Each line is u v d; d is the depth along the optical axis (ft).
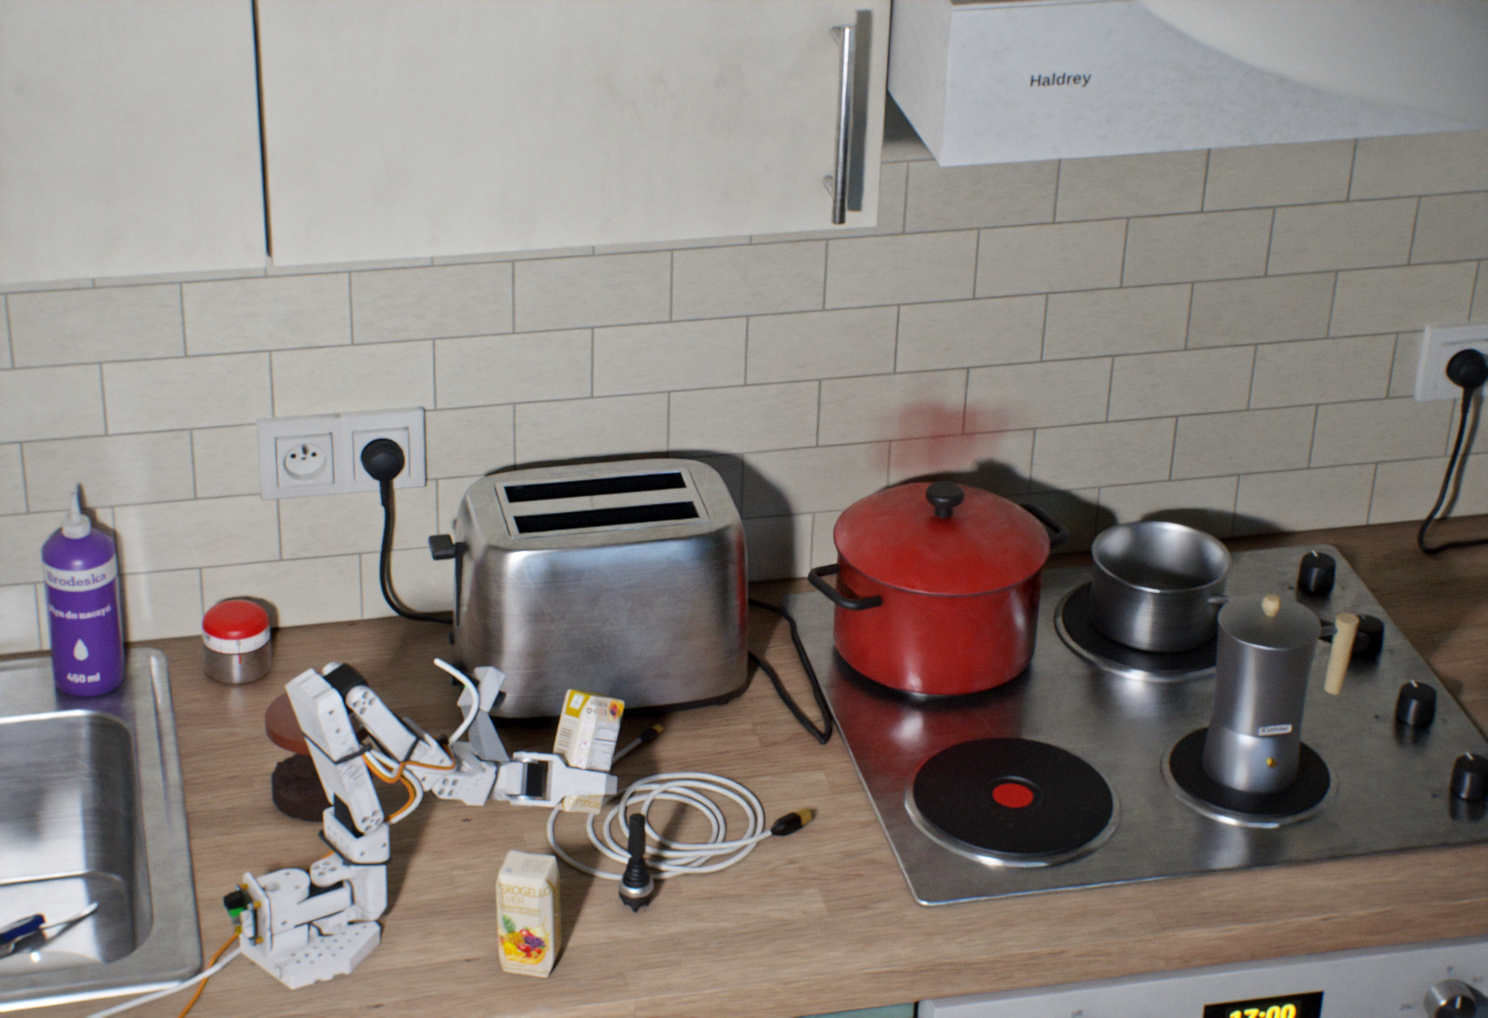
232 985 8.211
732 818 8.932
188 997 8.165
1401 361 10.235
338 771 8.021
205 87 7.662
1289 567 10.247
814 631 9.791
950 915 8.575
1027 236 9.659
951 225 9.575
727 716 9.389
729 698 9.420
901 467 9.982
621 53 7.874
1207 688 9.590
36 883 9.474
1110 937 8.518
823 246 9.505
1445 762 9.290
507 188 7.987
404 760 8.120
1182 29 4.243
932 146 7.753
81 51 7.545
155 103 7.653
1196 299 9.925
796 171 8.159
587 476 9.379
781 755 9.219
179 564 9.535
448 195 7.958
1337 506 10.475
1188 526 9.912
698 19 7.877
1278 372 10.142
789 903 8.594
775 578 10.083
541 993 8.220
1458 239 10.046
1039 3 7.534
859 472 9.953
